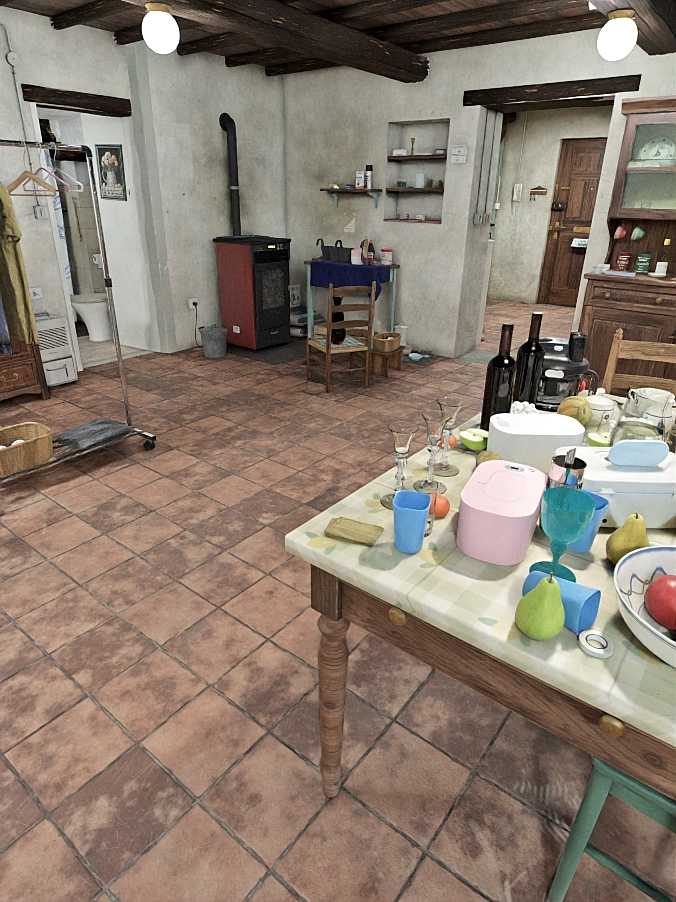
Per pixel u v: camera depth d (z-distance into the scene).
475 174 4.522
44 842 1.255
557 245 7.522
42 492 2.731
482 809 1.341
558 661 0.765
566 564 0.970
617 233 3.782
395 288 5.239
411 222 4.959
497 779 1.412
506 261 7.937
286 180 5.661
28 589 2.060
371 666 1.749
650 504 1.053
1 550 2.282
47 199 4.031
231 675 1.708
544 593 0.768
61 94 3.900
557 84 3.909
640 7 2.656
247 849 1.254
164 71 4.377
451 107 4.421
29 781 1.386
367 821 1.312
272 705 1.609
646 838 1.282
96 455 3.123
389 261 5.087
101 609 1.968
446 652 0.950
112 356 5.012
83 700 1.617
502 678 0.891
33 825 1.292
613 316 3.752
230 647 1.814
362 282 4.975
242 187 5.284
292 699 1.630
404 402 4.005
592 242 4.109
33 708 1.584
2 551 2.276
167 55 4.359
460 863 1.230
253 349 5.293
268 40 3.352
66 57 3.874
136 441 3.306
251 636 1.860
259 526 2.480
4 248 2.322
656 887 1.192
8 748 1.470
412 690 1.666
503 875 1.209
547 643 0.796
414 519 0.949
